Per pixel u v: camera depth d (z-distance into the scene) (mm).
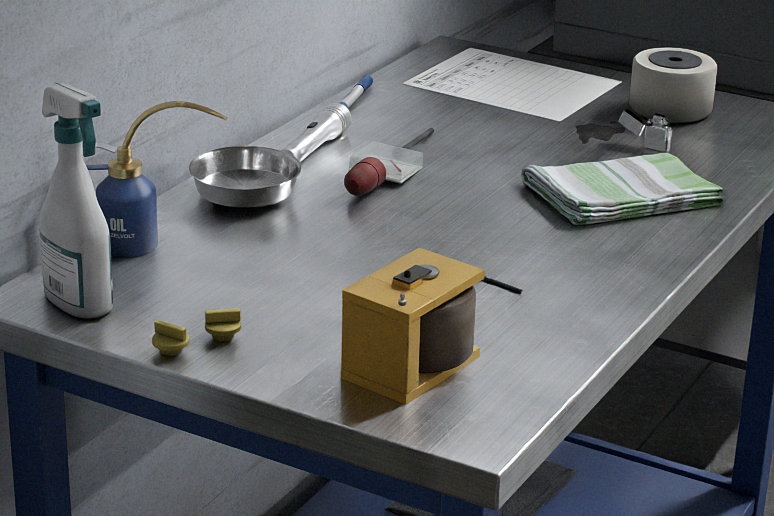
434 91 2795
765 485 3005
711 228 2355
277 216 2355
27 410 2156
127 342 2032
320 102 2803
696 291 2263
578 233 2330
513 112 2723
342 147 2578
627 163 2504
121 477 2549
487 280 2197
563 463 3065
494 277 2207
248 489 2892
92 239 2034
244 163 2464
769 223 2788
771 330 2855
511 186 2465
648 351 3859
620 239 2317
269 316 2098
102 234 2042
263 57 2622
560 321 2105
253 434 2007
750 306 3576
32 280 2168
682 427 3575
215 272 2200
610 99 2785
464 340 1959
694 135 2655
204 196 2369
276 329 2069
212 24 2483
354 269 2217
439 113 2711
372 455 1871
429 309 1904
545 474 3015
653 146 2597
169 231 2304
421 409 1913
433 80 2839
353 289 1923
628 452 3103
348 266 2225
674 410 3635
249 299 2136
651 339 2142
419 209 2387
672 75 2661
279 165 2450
